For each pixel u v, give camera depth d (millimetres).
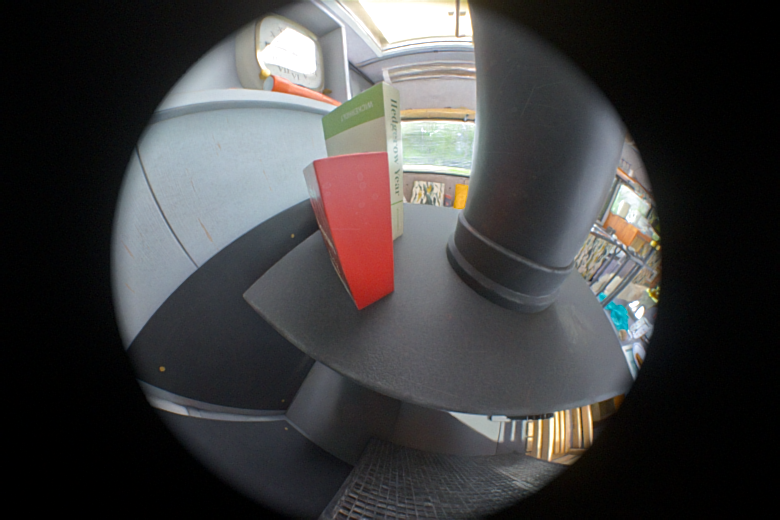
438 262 142
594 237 571
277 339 250
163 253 54
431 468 101
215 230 127
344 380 358
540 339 63
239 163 131
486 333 79
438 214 246
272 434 129
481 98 50
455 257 127
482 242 94
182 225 76
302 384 337
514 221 69
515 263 75
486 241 91
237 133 104
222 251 137
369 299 104
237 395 129
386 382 64
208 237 118
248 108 95
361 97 86
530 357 57
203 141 64
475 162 87
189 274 93
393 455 143
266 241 212
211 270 122
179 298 73
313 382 344
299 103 158
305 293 119
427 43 280
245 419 119
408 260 148
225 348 134
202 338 99
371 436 217
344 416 268
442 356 73
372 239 76
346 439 212
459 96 774
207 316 113
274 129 158
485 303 98
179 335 64
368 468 89
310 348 80
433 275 128
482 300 101
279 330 90
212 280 124
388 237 82
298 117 187
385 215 73
